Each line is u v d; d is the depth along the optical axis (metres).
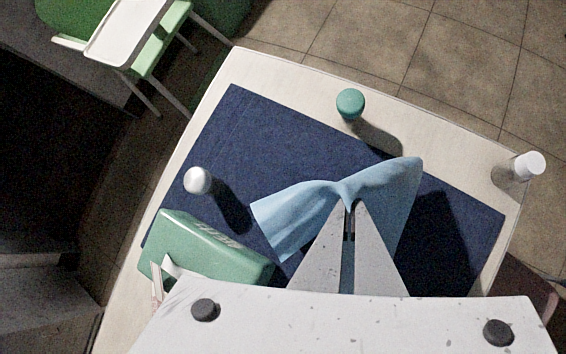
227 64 0.512
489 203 0.355
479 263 0.341
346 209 0.139
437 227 0.366
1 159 1.949
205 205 0.464
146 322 0.459
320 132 0.436
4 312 0.785
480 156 0.370
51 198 1.606
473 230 0.352
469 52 1.083
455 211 0.363
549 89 0.956
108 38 0.602
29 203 1.684
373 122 0.421
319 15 1.310
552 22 0.987
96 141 1.559
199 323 0.055
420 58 1.138
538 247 0.878
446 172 0.380
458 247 0.354
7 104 2.112
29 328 0.811
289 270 0.409
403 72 1.148
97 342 0.482
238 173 0.459
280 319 0.055
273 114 0.462
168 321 0.055
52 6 0.637
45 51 0.847
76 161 1.585
